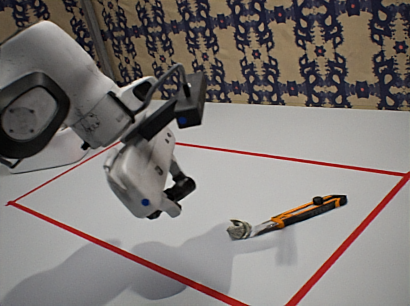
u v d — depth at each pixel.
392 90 1.183
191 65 1.639
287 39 1.326
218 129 1.397
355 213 0.846
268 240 0.839
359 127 1.165
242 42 1.441
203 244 0.879
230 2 1.404
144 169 0.657
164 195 0.673
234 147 1.248
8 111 0.572
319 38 1.257
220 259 0.825
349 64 1.231
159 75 1.783
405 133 1.075
